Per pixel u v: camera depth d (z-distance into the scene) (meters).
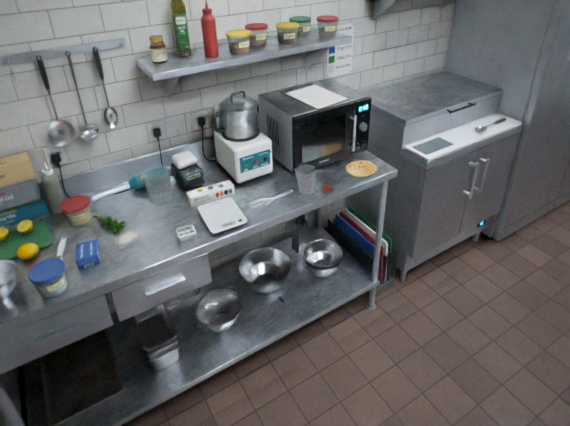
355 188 2.089
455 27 2.971
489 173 2.744
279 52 2.030
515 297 2.758
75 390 2.013
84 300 1.534
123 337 2.274
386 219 2.775
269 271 2.659
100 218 1.865
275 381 2.286
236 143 2.041
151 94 2.046
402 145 2.462
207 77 2.165
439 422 2.092
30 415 1.927
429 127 2.528
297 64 2.426
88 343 2.232
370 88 2.811
